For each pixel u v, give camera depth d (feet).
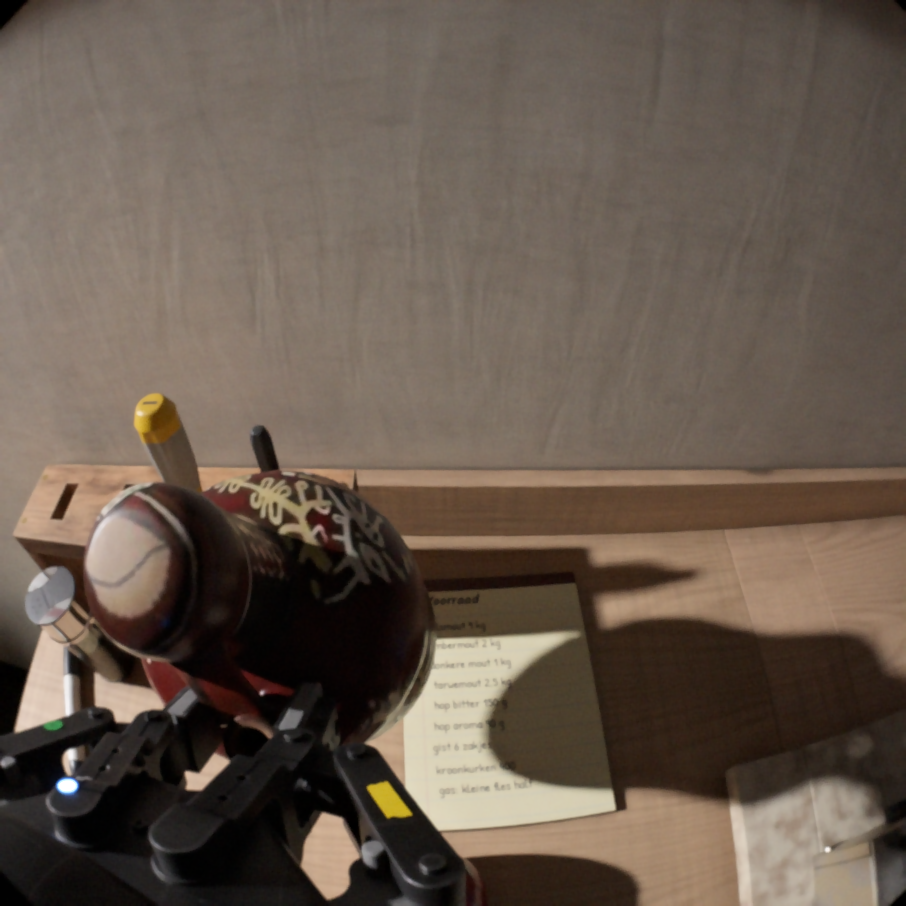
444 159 0.928
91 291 1.069
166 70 0.735
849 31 0.626
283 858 0.262
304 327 1.191
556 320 1.191
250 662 0.592
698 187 0.947
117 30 0.645
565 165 0.934
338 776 0.386
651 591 1.511
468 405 1.366
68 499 1.235
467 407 1.371
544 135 0.892
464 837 1.038
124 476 1.255
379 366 1.276
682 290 1.125
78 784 0.249
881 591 1.456
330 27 0.726
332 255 1.067
